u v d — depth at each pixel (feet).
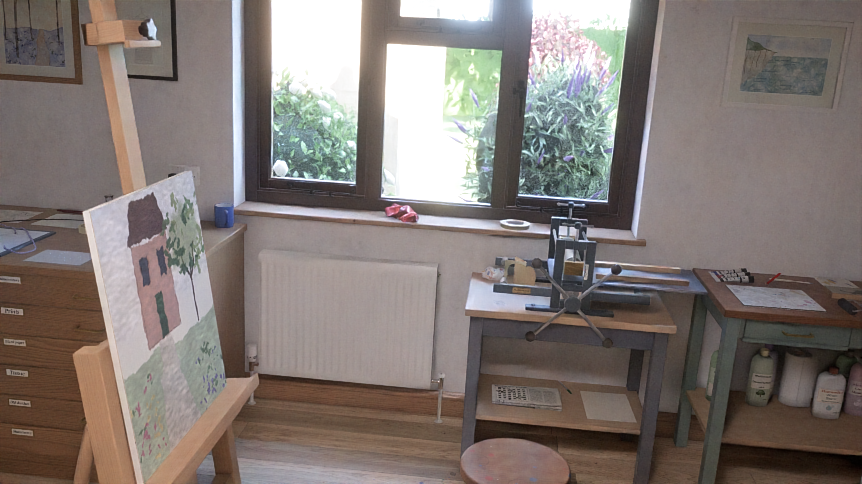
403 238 11.534
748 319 9.521
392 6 11.277
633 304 10.424
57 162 11.798
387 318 11.477
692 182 10.905
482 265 11.512
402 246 11.566
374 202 11.953
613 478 10.629
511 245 11.392
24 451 9.815
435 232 11.462
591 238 11.129
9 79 11.494
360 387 12.145
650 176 10.944
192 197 6.612
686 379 11.305
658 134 10.792
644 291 11.007
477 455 7.070
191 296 6.470
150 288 5.780
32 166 11.855
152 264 5.835
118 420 5.347
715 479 10.750
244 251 11.841
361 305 11.483
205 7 11.001
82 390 5.219
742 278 10.482
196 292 6.572
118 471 5.346
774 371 11.061
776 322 9.495
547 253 11.367
